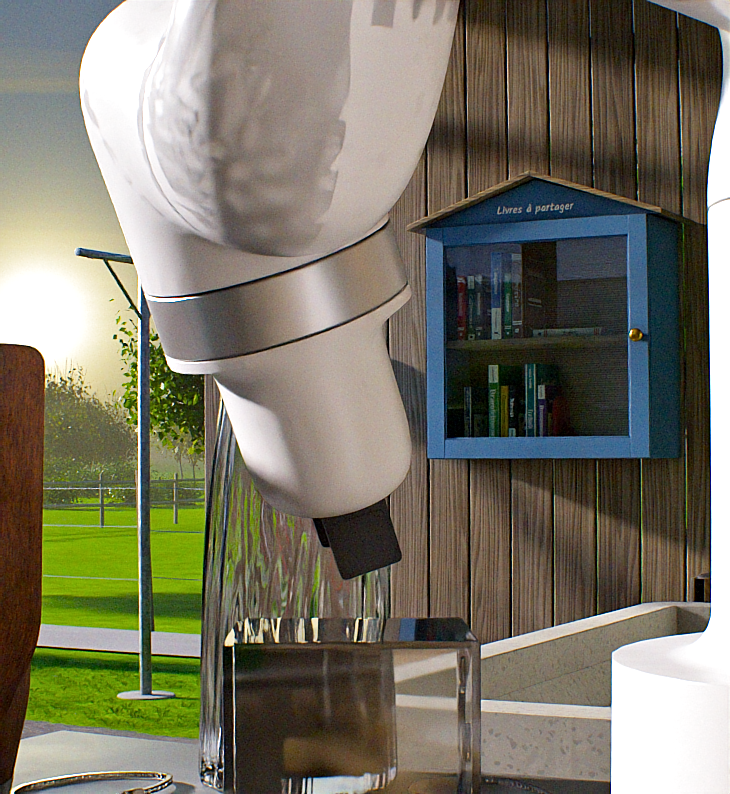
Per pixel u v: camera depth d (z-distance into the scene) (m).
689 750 0.326
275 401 0.491
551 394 4.471
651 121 4.492
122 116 0.462
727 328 0.353
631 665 0.352
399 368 4.835
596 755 0.908
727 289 0.353
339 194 0.431
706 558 4.397
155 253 0.486
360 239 0.487
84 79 0.489
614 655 0.370
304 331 0.481
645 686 0.340
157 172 0.449
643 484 4.484
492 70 4.716
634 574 4.490
